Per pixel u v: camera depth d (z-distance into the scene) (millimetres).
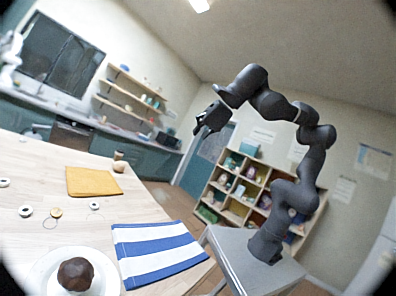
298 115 377
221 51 2139
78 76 2968
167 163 2942
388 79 684
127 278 190
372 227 805
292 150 1902
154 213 527
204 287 818
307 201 370
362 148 1198
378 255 452
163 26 1958
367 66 801
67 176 390
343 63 1020
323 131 429
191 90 3546
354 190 1142
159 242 363
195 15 1517
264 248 417
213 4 1237
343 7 530
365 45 651
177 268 285
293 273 334
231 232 576
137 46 2073
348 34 703
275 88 2381
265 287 259
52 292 79
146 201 590
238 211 2093
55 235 181
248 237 571
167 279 241
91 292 123
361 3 394
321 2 625
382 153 973
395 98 744
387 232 489
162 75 2735
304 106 420
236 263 358
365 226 876
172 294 201
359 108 1321
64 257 147
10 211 131
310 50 1198
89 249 204
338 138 1481
